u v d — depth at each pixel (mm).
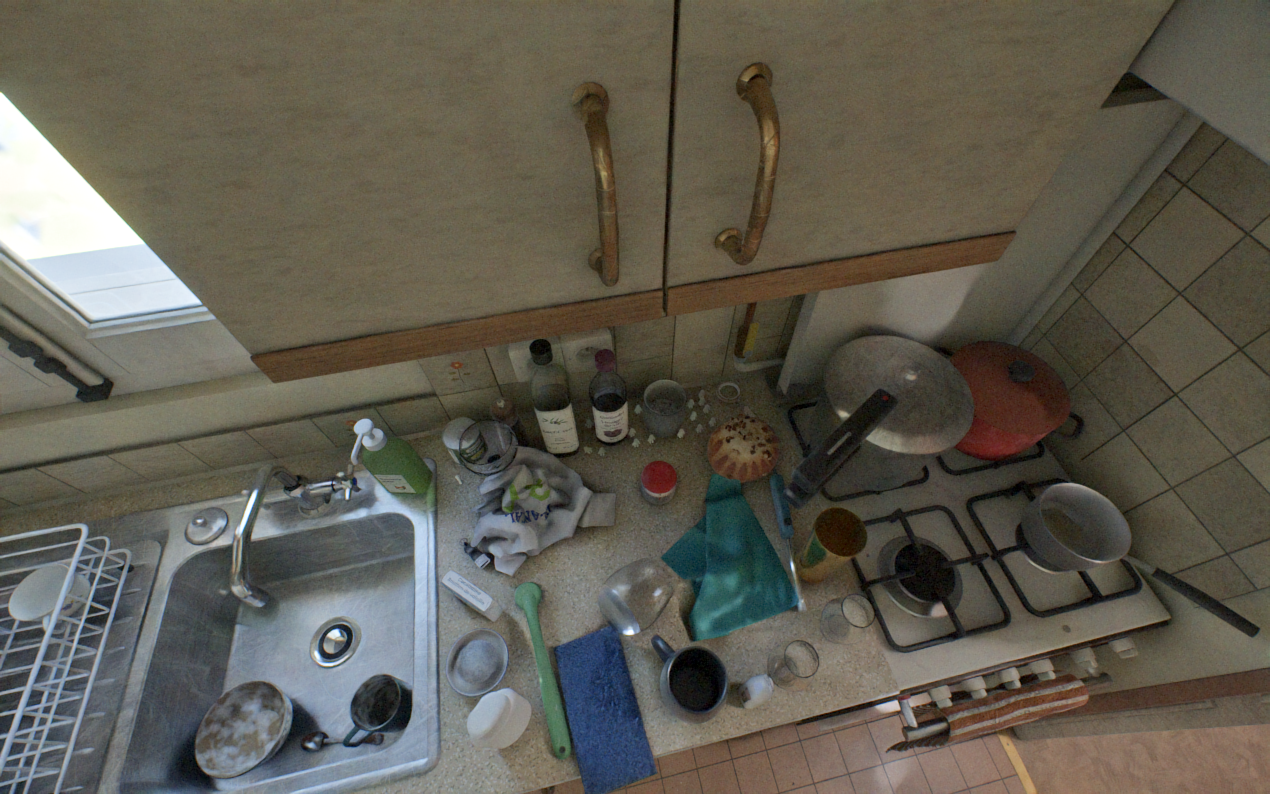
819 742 1520
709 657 750
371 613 1020
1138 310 857
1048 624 886
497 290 387
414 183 309
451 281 372
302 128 273
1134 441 901
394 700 933
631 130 312
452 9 246
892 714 1557
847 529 816
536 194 332
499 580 890
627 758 742
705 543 919
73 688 807
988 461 1053
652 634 842
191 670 894
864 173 373
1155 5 319
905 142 359
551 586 884
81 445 888
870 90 324
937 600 885
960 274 917
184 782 832
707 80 298
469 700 793
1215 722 993
